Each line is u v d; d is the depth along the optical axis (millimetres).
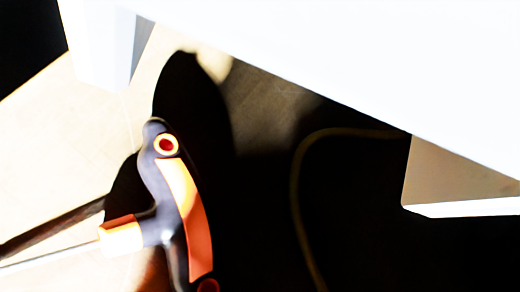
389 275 366
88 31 66
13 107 257
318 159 361
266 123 345
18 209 244
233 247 303
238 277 299
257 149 334
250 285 302
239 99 338
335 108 387
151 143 269
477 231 419
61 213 255
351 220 362
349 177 373
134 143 287
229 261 299
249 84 347
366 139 396
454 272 406
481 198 84
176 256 259
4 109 254
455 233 422
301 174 349
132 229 251
